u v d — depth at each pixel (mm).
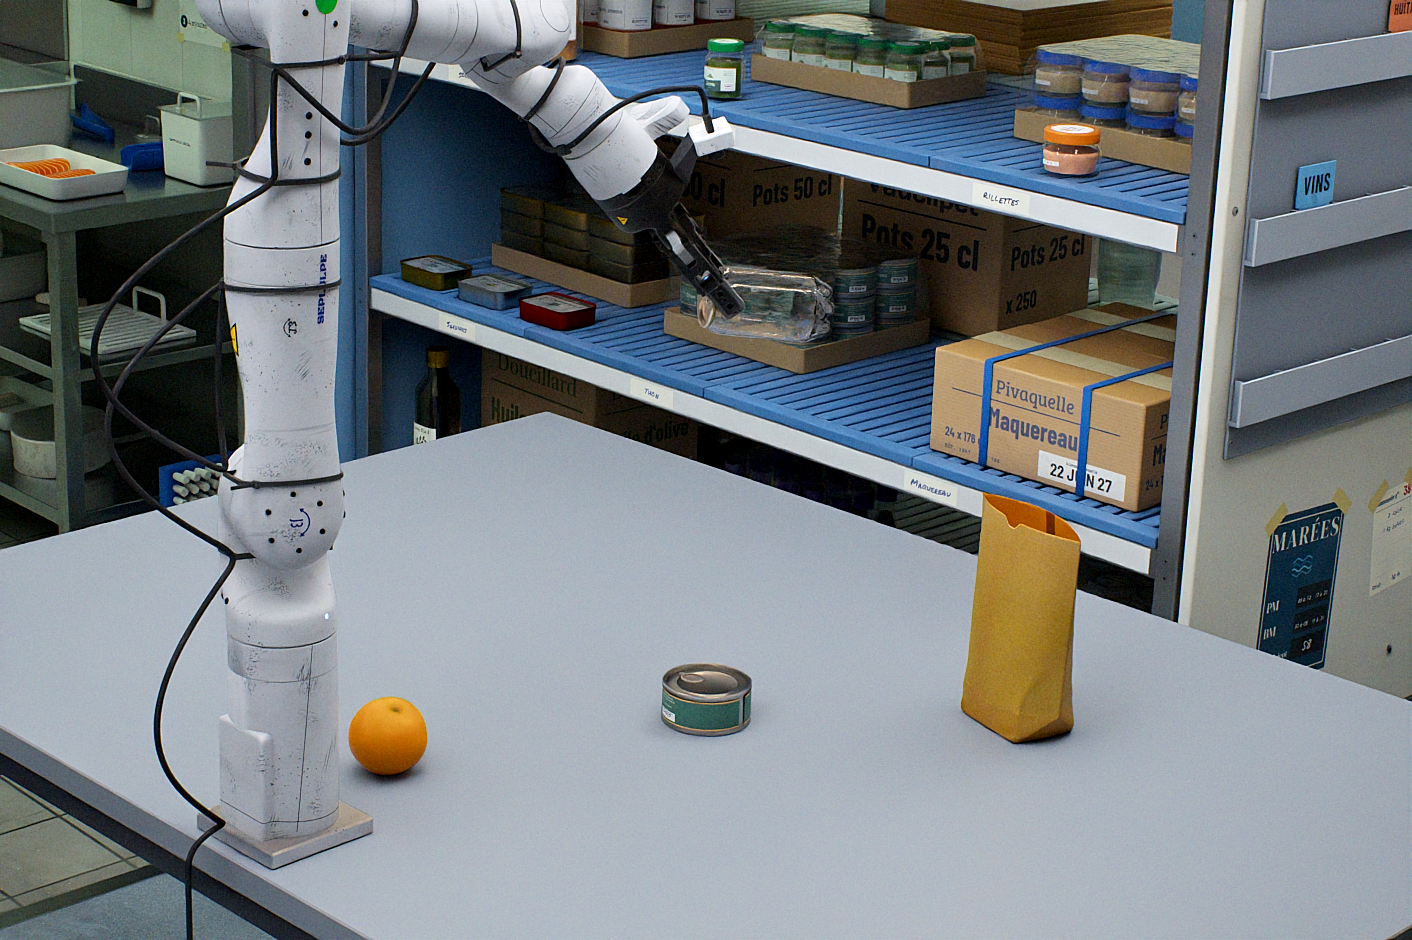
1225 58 2774
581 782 2382
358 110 3933
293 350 2097
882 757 2450
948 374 3195
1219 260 2818
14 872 4099
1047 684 2465
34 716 2492
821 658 2677
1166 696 2605
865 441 3267
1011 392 3129
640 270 3855
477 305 3856
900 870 2232
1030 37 3651
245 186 2067
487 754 2435
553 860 2234
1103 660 2690
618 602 2812
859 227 3860
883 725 2520
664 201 2385
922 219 3769
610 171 2360
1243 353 2874
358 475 3196
